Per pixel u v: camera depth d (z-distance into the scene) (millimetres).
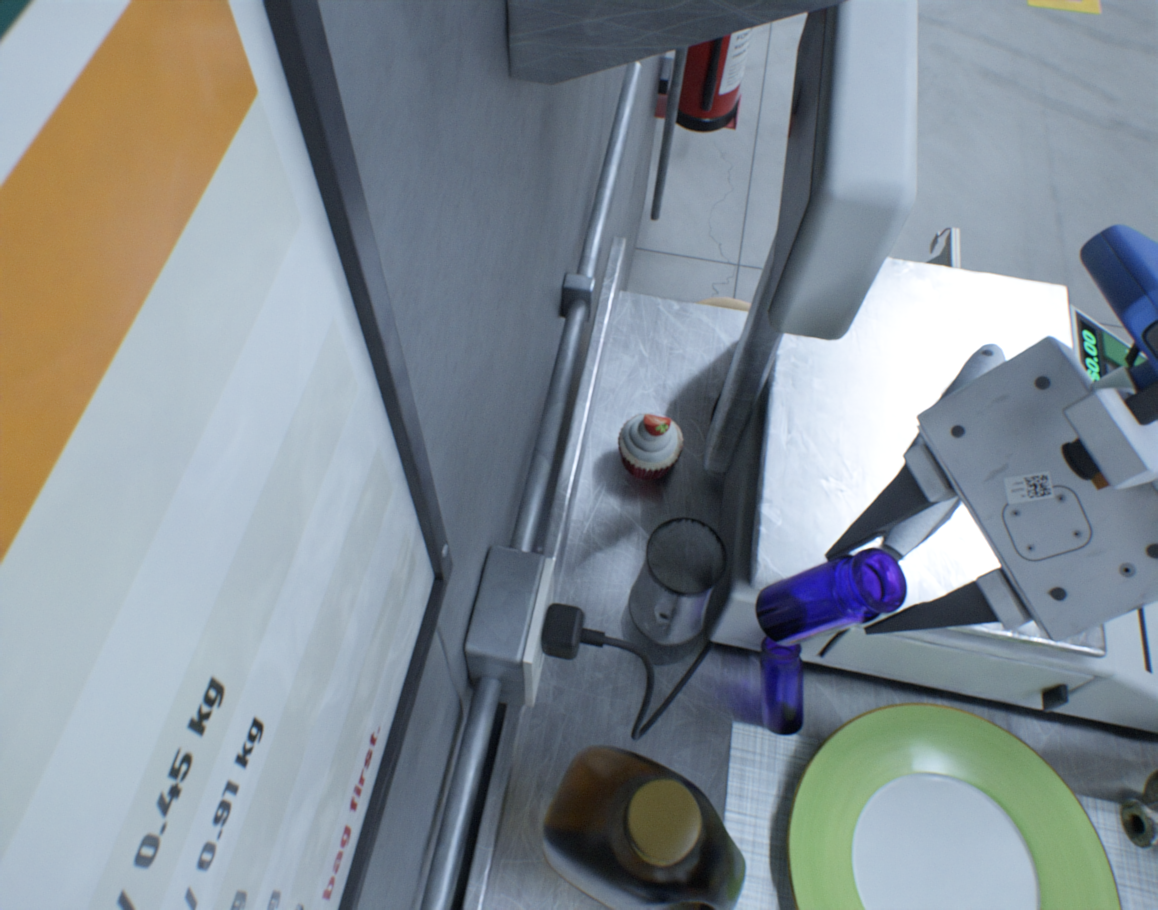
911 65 464
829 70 468
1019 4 2801
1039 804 762
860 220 434
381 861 426
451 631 503
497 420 528
